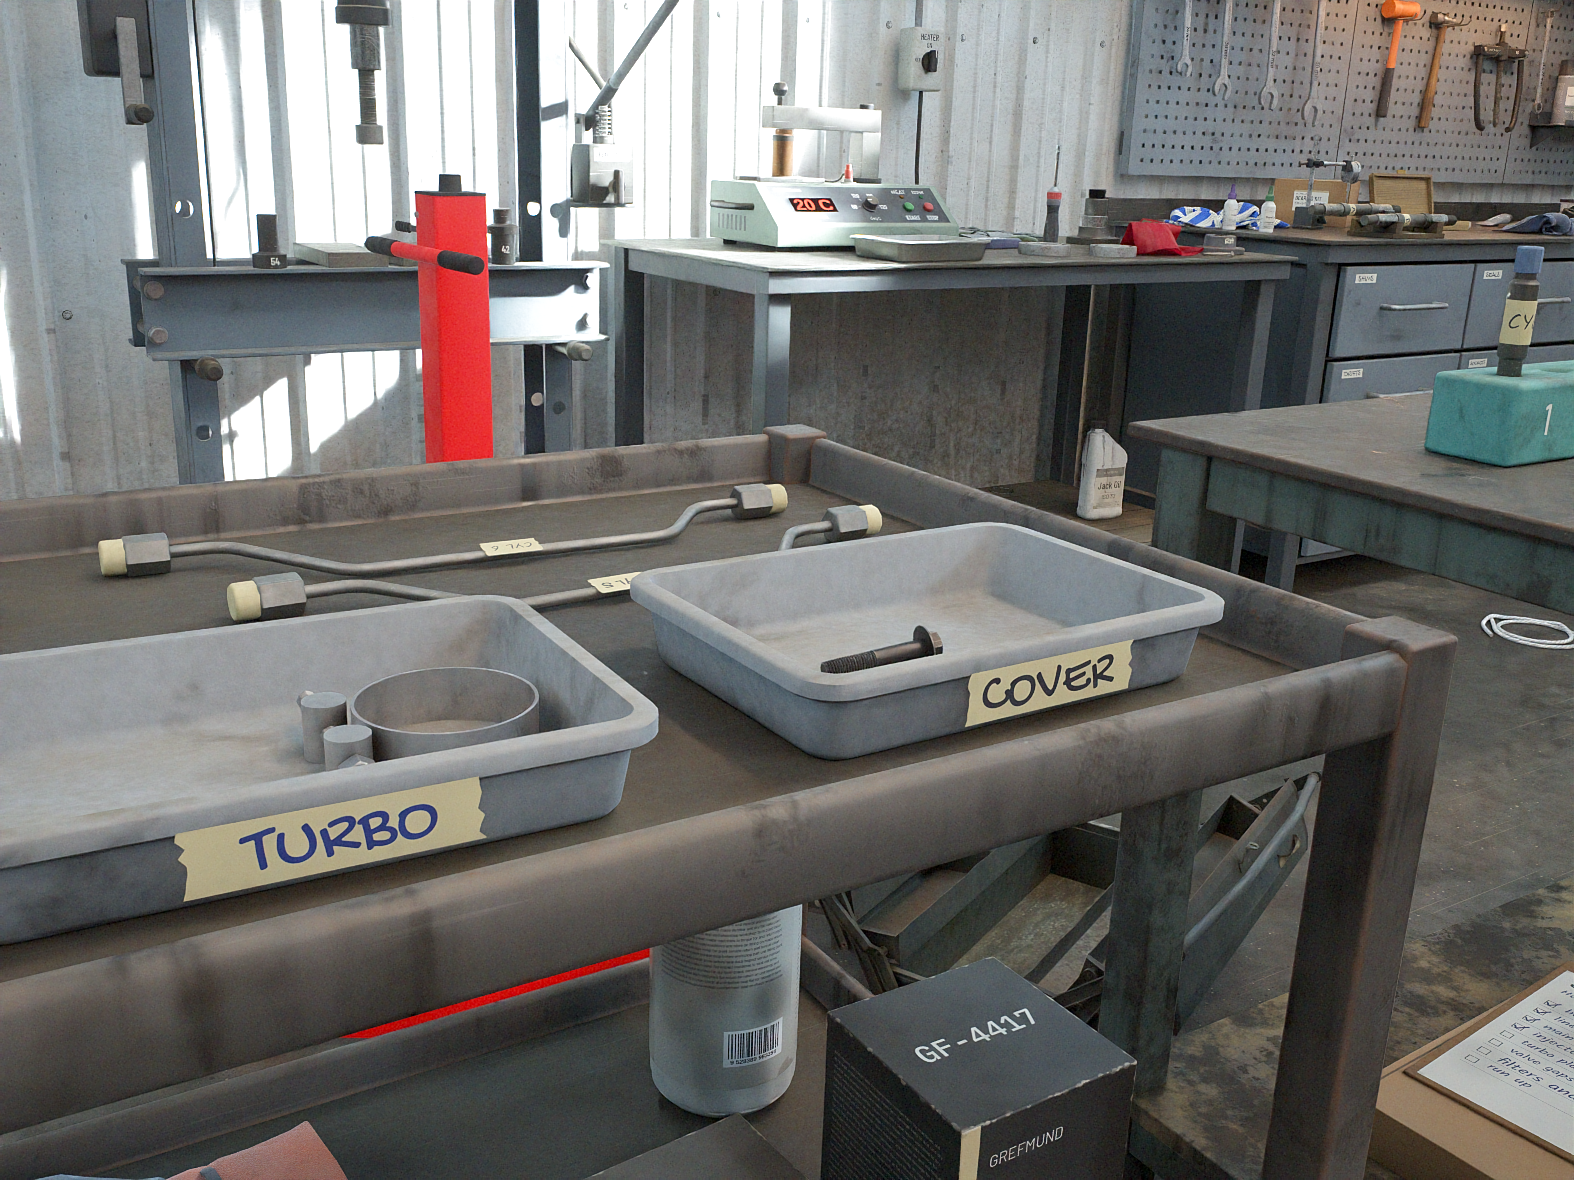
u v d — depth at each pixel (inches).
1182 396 151.33
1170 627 22.56
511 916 14.68
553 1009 37.90
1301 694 20.80
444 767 16.42
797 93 131.55
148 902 15.54
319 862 15.92
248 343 94.40
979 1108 23.96
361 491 31.54
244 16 106.50
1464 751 109.56
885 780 17.10
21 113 100.05
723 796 19.06
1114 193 155.87
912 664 19.99
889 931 74.00
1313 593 148.24
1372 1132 49.81
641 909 15.53
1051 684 21.34
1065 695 21.57
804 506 34.42
